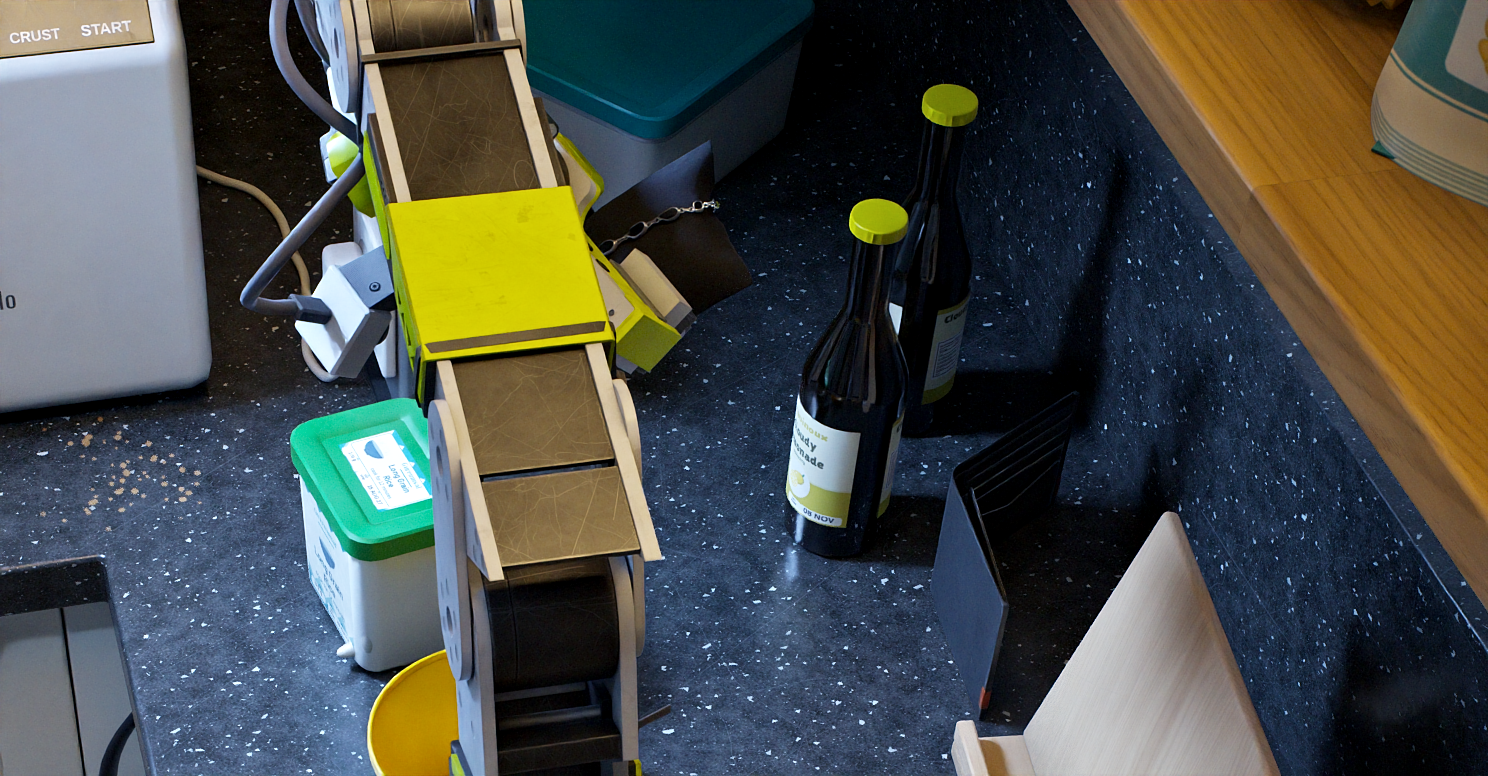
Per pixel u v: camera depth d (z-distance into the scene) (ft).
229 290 5.674
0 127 4.855
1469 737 4.285
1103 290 5.333
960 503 4.908
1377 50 3.335
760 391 5.539
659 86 5.695
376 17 3.411
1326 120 3.227
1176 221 4.976
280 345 5.562
